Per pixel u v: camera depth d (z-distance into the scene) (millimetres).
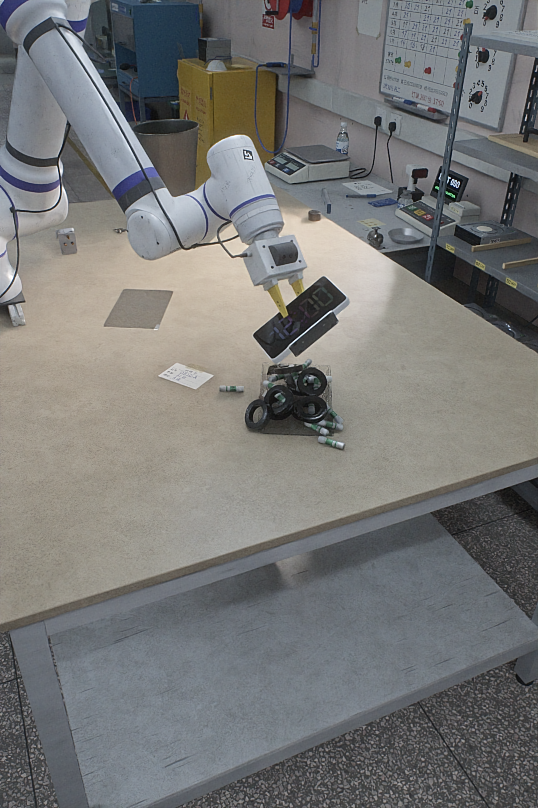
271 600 1876
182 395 1500
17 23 1281
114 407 1456
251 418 1405
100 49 7043
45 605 1018
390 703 1643
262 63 4410
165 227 1317
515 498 2605
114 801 1428
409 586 1927
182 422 1415
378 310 1872
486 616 1845
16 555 1100
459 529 2460
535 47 1953
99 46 7019
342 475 1283
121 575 1069
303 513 1194
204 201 1400
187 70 4364
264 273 1333
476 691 1922
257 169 1349
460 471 1299
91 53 6862
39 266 2081
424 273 2794
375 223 2836
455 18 2778
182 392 1510
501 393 1532
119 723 1572
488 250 2438
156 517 1179
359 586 1923
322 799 1670
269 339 1354
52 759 1217
